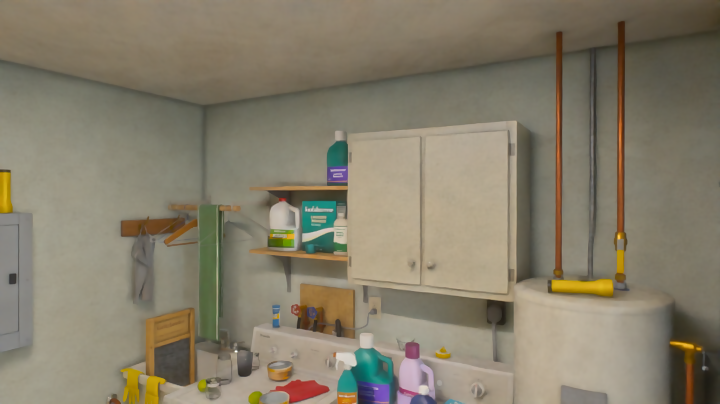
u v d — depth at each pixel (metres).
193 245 2.959
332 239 2.348
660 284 1.749
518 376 1.623
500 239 1.739
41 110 2.176
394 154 1.965
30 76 2.135
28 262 2.025
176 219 2.819
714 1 1.407
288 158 2.670
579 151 1.890
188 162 2.922
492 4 1.432
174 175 2.830
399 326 2.309
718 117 1.659
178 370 2.698
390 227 1.976
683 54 1.711
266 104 2.755
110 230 2.474
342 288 2.476
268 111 2.747
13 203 2.076
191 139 2.942
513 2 1.417
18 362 2.096
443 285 1.854
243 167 2.852
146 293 2.551
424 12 1.495
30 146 2.136
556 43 1.674
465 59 2.003
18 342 1.992
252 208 2.815
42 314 2.183
